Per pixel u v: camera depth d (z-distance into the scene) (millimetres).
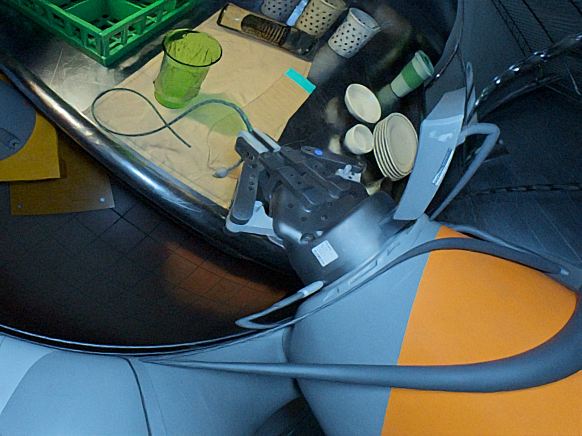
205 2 663
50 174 424
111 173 874
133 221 908
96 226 882
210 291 620
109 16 561
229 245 199
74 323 432
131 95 424
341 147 345
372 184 251
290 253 77
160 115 392
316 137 365
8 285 582
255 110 405
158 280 689
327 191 105
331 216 84
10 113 427
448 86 286
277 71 480
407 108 400
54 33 526
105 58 447
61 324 405
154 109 401
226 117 394
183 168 331
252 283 621
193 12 621
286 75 470
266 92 435
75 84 436
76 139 297
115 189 1017
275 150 162
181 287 654
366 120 346
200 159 342
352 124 380
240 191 121
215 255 774
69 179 1028
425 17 330
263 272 663
